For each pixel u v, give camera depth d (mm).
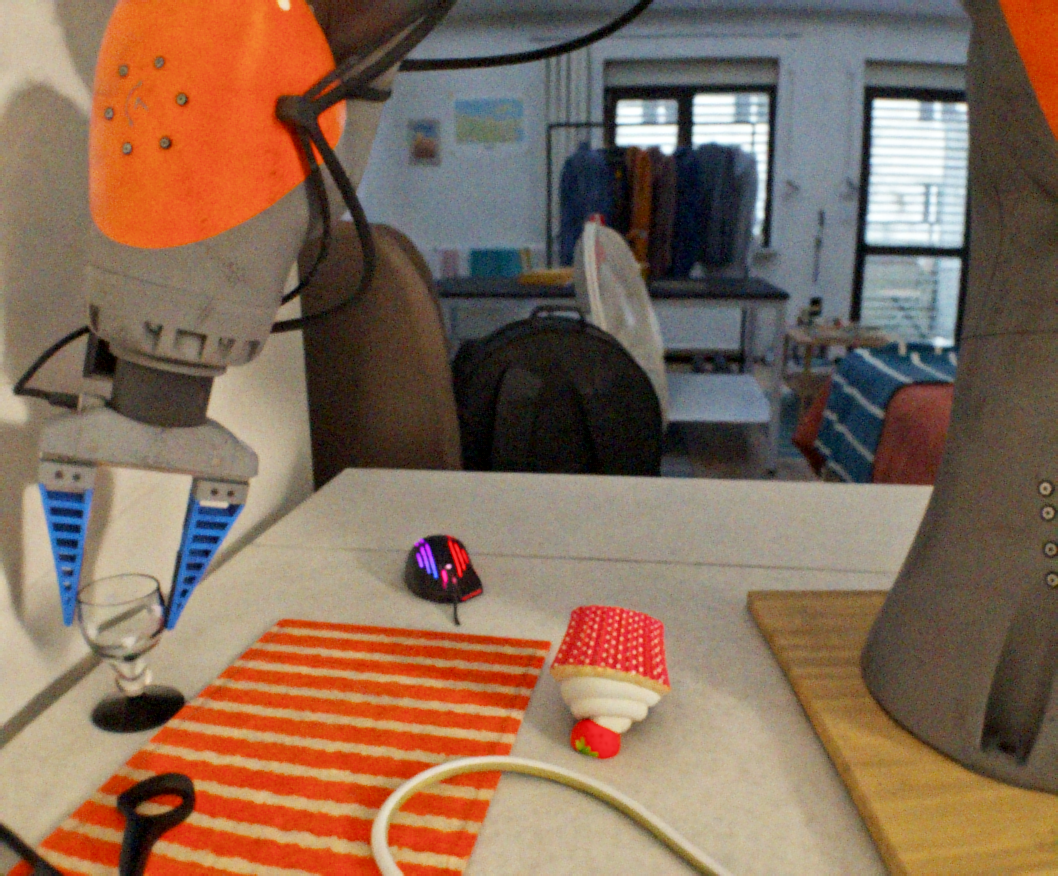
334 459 1176
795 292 6475
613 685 460
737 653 578
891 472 2151
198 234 409
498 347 1216
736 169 4766
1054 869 343
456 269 6239
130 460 458
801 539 788
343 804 423
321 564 735
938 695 444
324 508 883
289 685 536
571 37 6055
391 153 6415
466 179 6580
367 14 471
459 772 444
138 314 417
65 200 563
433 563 675
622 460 1273
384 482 973
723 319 6468
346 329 1122
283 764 455
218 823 406
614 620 474
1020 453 416
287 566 731
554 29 6233
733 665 562
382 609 647
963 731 427
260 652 577
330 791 433
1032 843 361
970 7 375
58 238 559
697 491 933
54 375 563
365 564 734
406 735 482
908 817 389
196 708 508
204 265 416
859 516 850
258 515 880
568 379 1239
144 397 448
